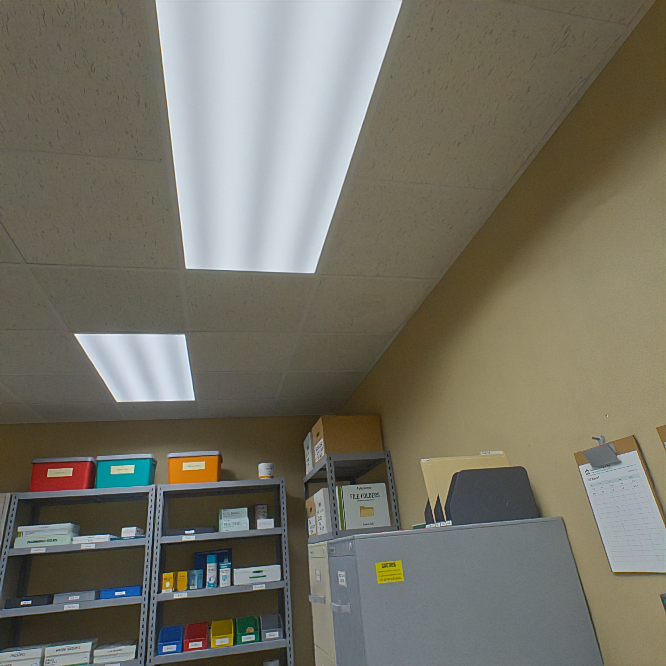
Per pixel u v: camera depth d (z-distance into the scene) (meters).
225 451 3.960
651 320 1.146
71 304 2.184
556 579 1.346
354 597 1.277
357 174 1.589
